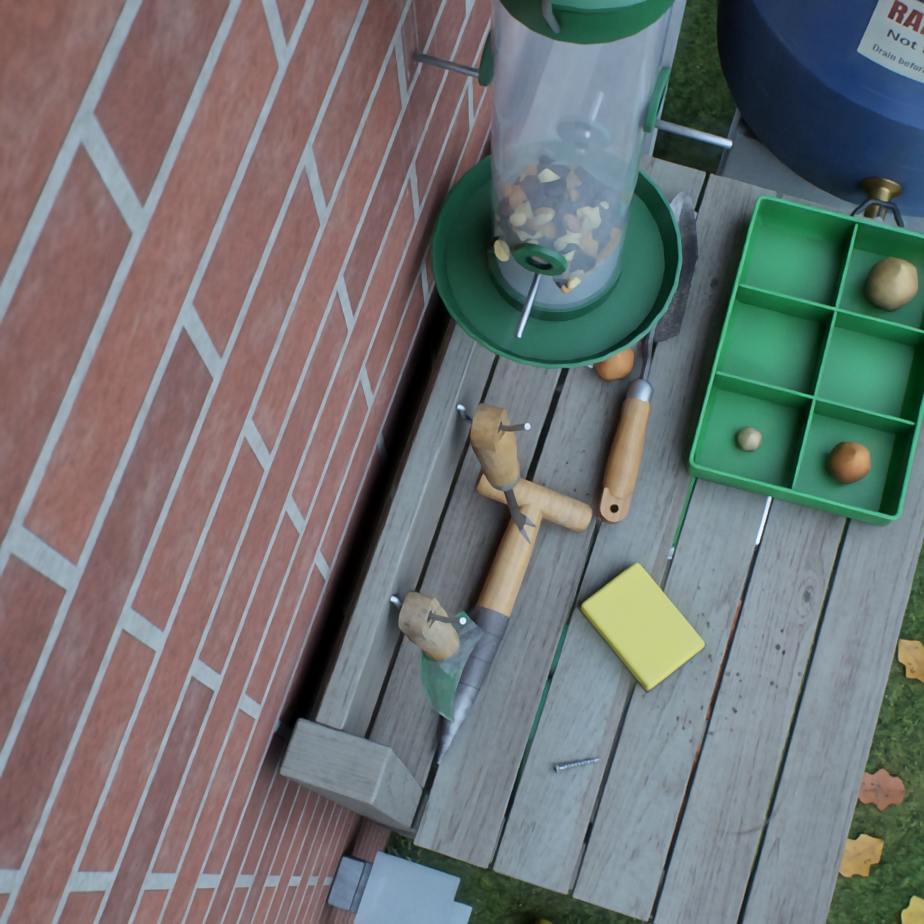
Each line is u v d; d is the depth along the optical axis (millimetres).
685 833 1344
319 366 758
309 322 708
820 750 1362
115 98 407
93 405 462
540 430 1448
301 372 723
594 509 1425
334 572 996
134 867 699
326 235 688
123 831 658
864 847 2167
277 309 643
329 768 940
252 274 589
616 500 1405
